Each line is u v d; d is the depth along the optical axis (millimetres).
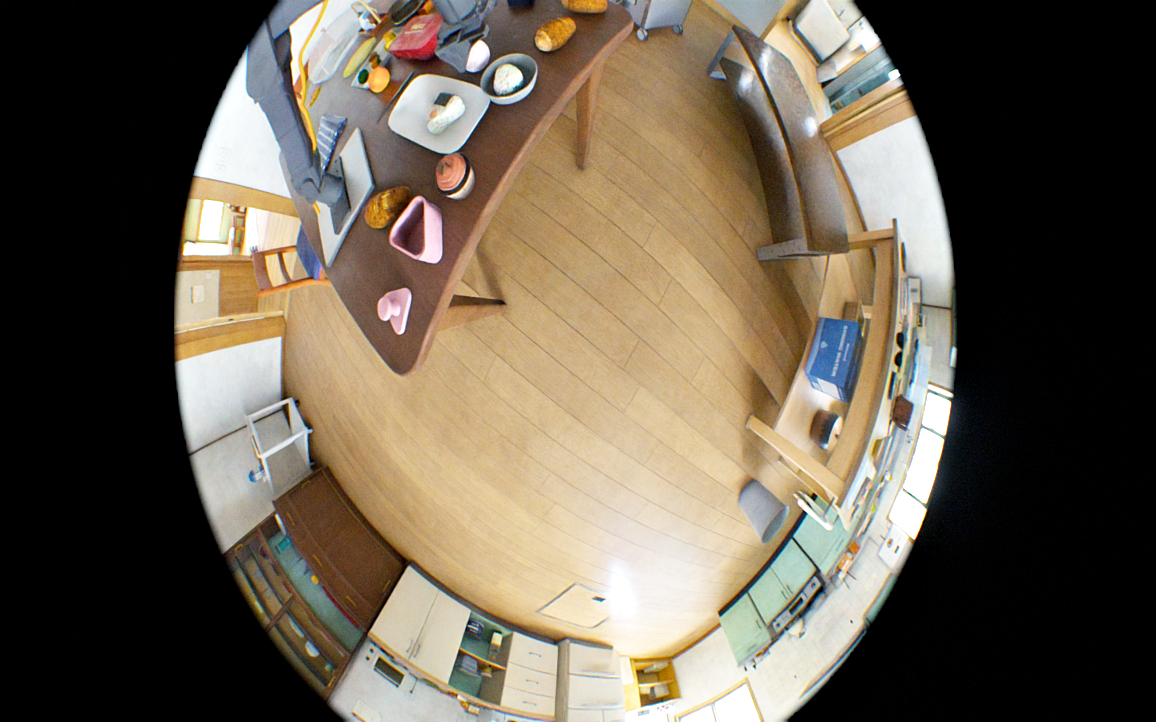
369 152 330
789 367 1076
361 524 1210
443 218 339
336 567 675
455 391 1145
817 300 1027
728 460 1136
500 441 1159
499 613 1329
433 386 1149
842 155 750
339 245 342
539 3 290
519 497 1186
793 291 1036
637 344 1097
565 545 1210
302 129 131
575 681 847
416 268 347
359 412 1196
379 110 320
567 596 1266
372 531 1265
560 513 1187
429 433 1175
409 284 349
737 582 1260
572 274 1081
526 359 1118
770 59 499
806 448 883
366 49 292
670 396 1112
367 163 325
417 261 346
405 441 1190
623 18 289
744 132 966
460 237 341
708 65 927
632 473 1152
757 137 818
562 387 1124
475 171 331
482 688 708
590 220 1059
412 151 329
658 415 1122
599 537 1197
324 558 626
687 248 1052
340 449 1247
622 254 1066
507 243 1078
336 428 1229
